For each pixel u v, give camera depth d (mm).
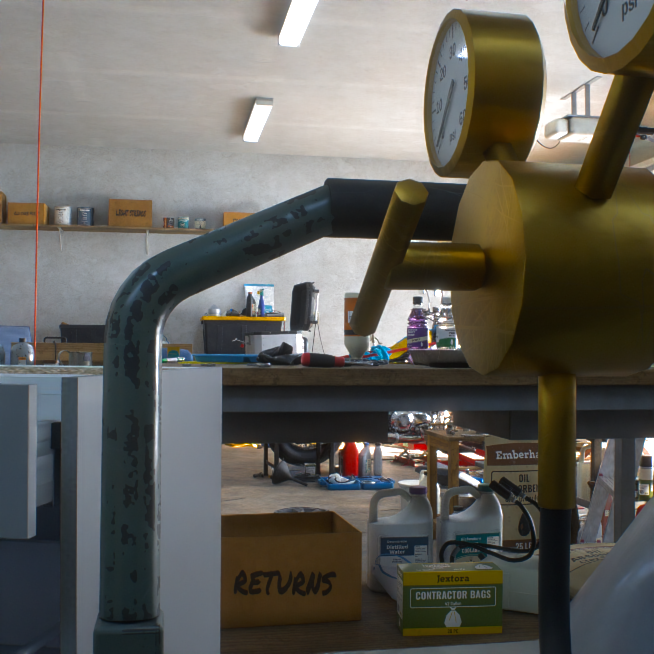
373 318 230
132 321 329
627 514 2815
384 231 203
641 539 242
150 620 318
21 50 5753
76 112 7295
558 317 200
